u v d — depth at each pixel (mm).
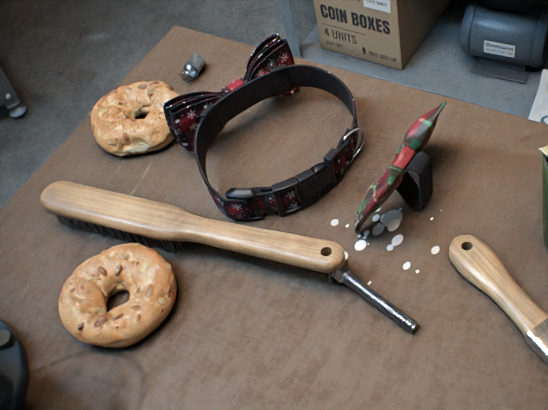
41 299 565
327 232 581
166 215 561
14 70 2169
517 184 594
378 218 585
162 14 2274
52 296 566
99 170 648
